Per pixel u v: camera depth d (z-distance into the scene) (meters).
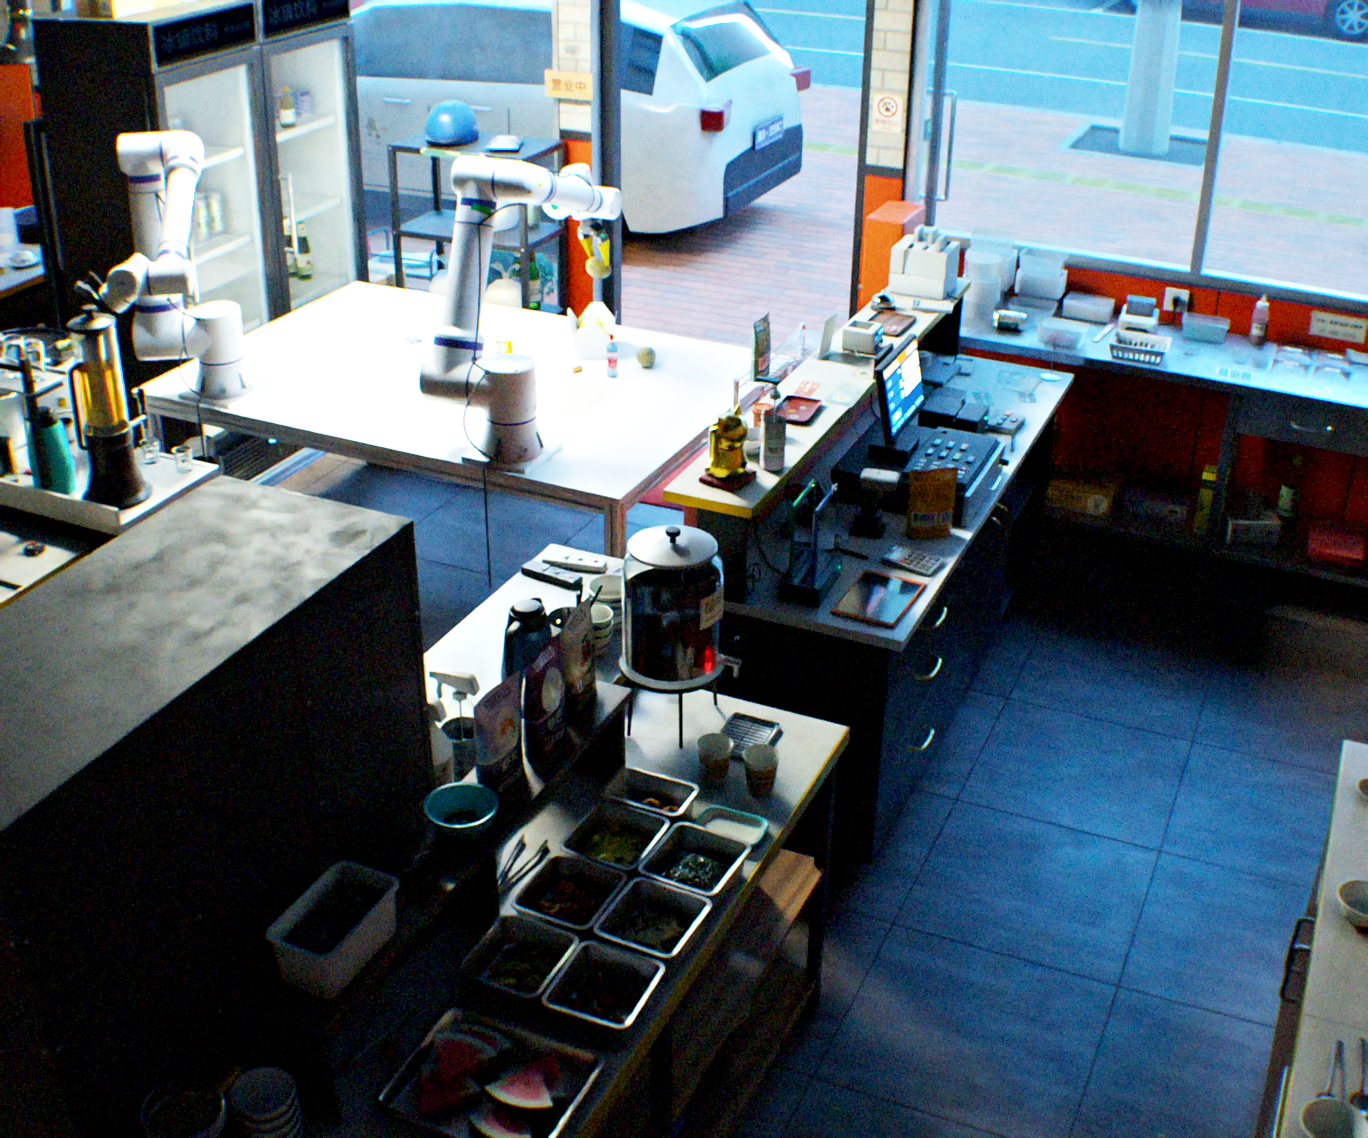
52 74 5.456
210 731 2.153
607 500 4.550
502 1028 2.560
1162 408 5.974
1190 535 5.680
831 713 4.000
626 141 8.733
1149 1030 3.749
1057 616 5.546
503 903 2.871
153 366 5.862
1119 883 4.248
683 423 5.018
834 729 3.394
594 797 3.165
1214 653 5.332
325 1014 2.302
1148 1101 3.543
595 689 3.105
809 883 3.505
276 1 5.777
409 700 2.651
